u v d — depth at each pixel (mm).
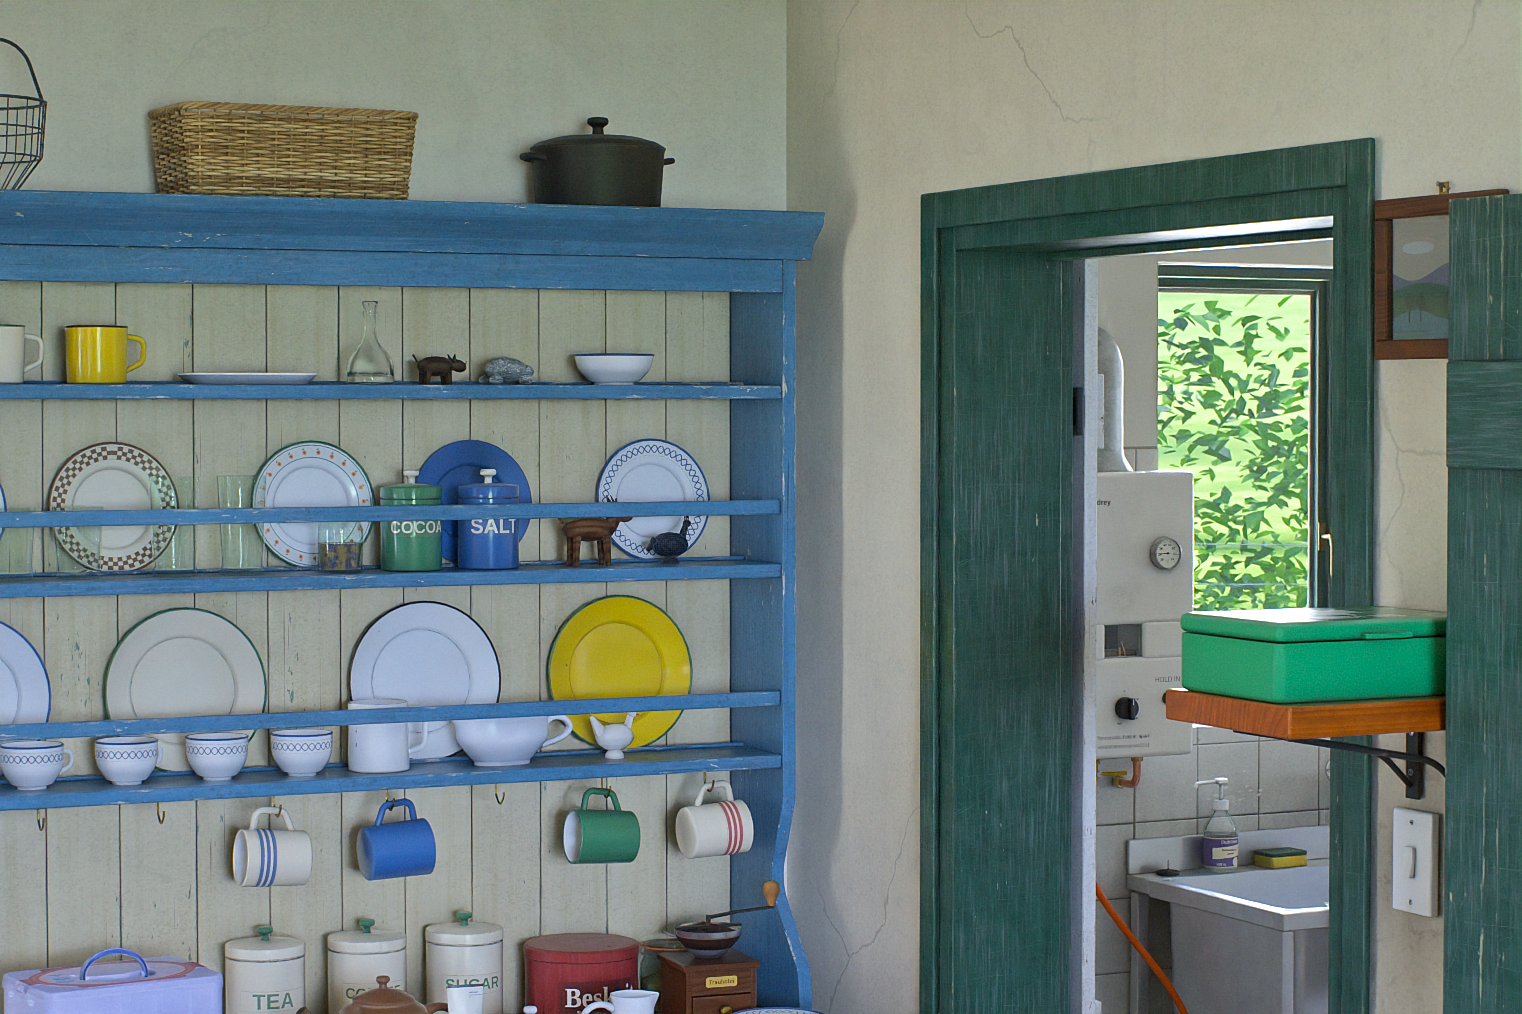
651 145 4548
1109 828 6237
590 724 4722
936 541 4436
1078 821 4538
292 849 4354
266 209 4268
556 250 4498
